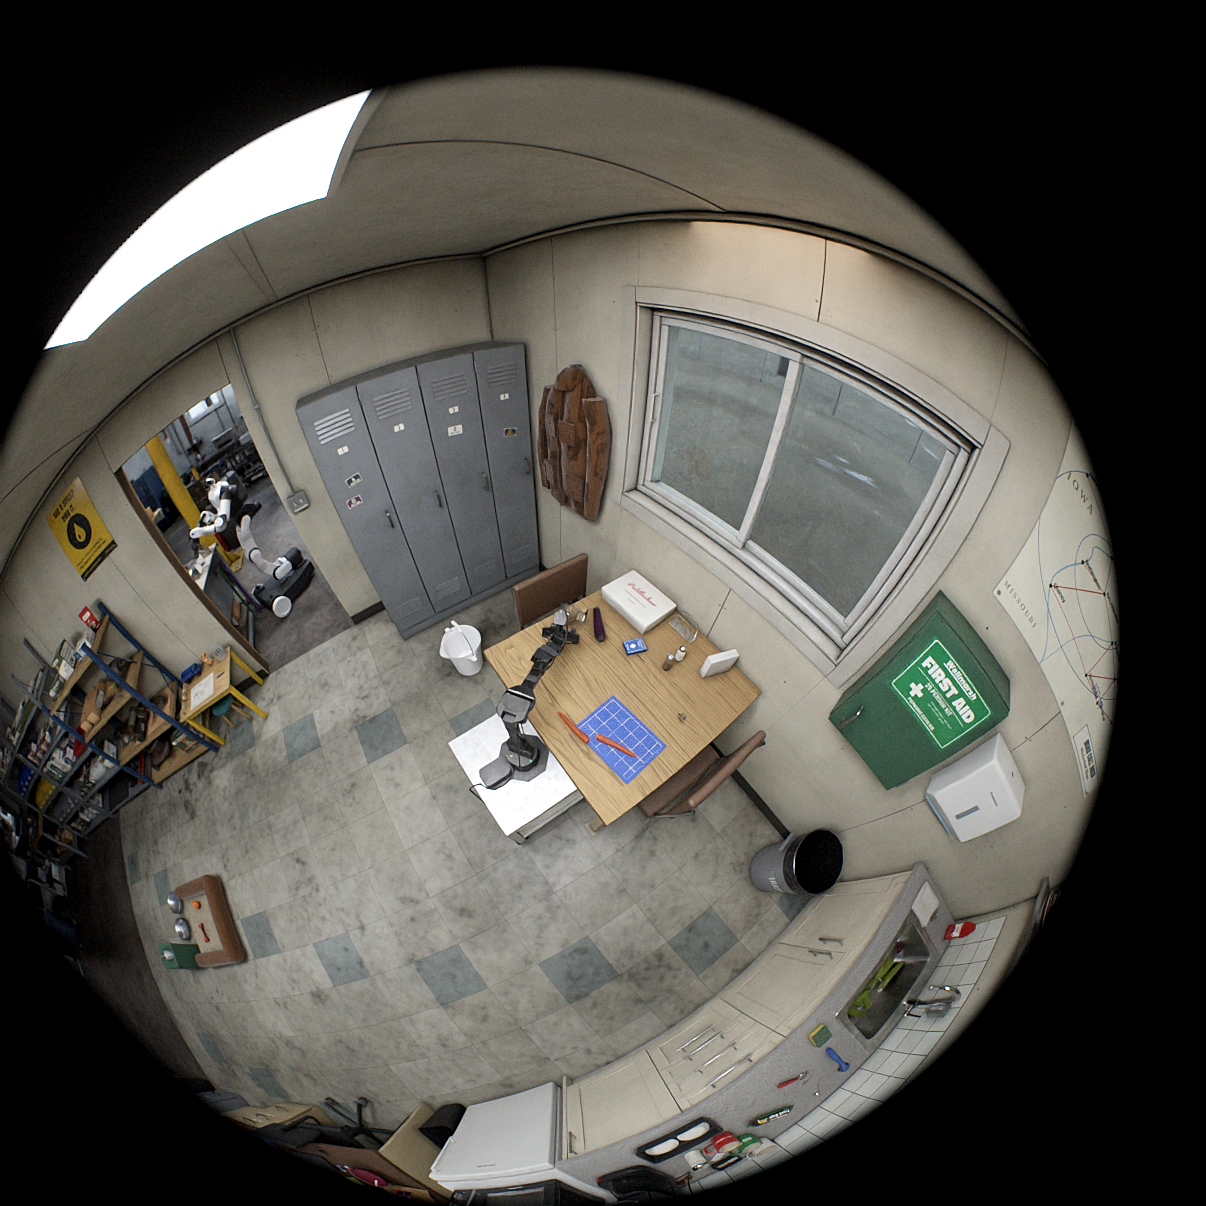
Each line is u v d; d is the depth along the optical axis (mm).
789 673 1192
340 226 359
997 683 337
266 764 1955
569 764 1254
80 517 644
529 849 1689
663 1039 849
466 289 1355
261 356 1023
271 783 1873
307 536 1960
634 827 1729
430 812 1819
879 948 488
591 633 1607
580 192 398
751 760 1621
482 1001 1150
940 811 537
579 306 1066
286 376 1202
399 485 1715
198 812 1651
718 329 771
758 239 374
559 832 1740
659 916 1412
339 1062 709
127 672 1290
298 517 1834
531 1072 840
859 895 890
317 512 1899
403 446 1569
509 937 1391
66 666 731
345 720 2178
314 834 1693
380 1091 609
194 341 636
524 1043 978
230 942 1028
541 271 1052
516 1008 1127
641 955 1286
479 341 1673
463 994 1172
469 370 1446
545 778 1362
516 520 2367
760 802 1665
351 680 2371
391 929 1386
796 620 1075
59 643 752
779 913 1290
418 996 1141
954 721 465
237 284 388
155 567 1281
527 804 1300
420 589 2306
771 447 901
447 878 1590
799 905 1287
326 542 2080
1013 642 307
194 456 5025
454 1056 895
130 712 1354
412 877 1584
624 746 1281
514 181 322
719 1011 848
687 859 1587
